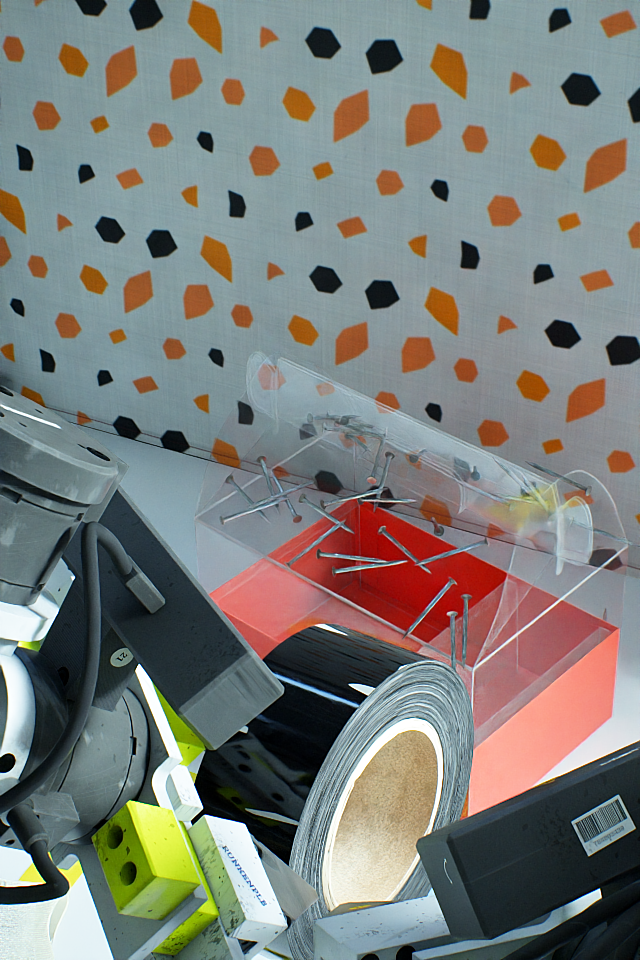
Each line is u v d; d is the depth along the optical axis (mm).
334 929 577
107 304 1436
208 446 1469
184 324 1413
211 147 1315
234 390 1426
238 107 1287
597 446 1306
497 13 1165
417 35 1198
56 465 554
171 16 1272
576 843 522
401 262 1296
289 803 700
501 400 1321
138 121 1331
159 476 1459
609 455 1306
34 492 557
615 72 1152
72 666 617
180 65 1290
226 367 1417
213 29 1262
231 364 1413
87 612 568
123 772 630
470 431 1348
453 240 1268
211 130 1307
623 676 1268
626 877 532
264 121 1284
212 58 1275
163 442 1488
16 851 1148
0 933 1069
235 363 1411
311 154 1281
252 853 648
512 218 1239
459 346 1313
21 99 1366
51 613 585
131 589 587
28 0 1316
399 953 563
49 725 605
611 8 1131
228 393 1430
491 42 1178
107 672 619
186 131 1317
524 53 1172
